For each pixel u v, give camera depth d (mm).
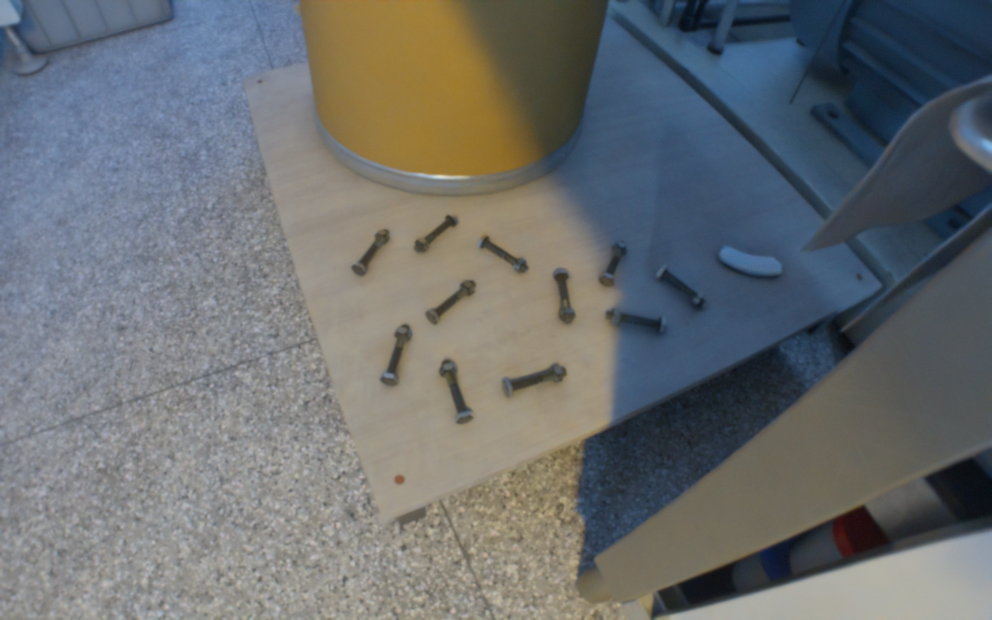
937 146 242
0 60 1120
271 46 1153
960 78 672
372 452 523
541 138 689
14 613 510
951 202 319
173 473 619
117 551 559
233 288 777
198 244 820
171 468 622
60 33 1126
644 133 824
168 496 603
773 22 1070
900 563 175
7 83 1067
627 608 440
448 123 624
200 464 629
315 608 549
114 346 710
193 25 1212
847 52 847
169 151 942
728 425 697
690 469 661
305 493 621
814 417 195
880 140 869
